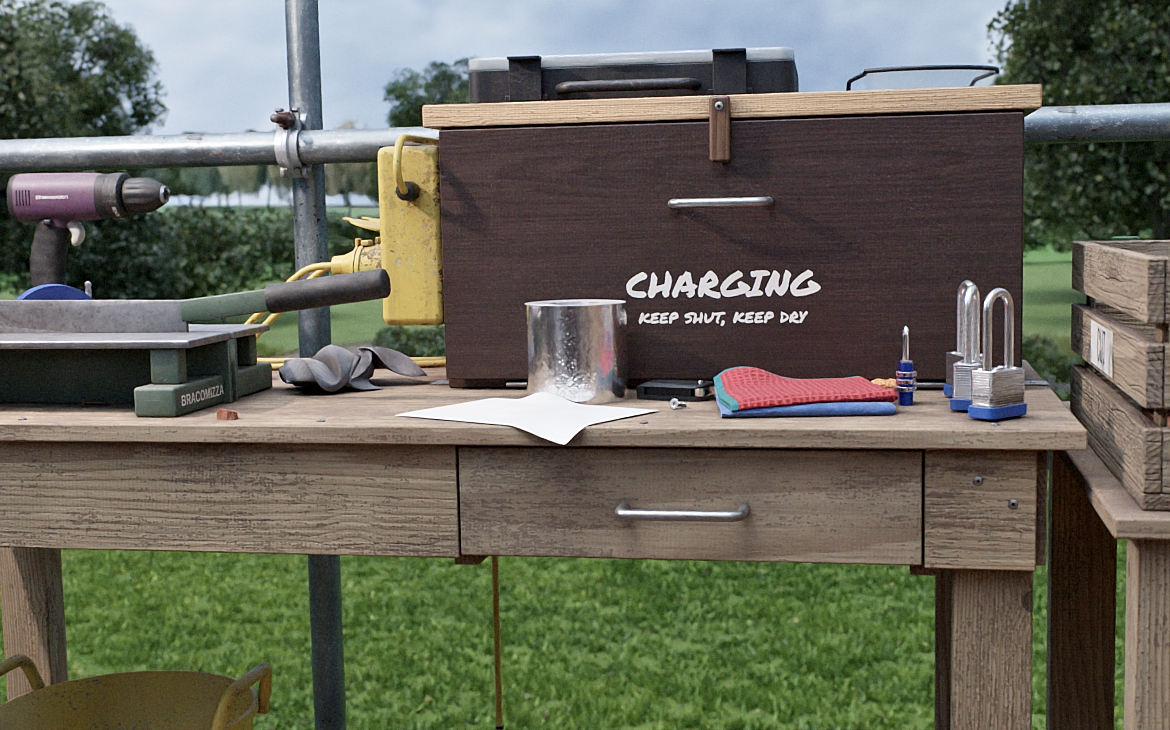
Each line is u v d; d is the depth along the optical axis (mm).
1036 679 11336
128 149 2233
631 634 12849
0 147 2273
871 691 11186
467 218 1691
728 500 1405
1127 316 1677
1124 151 48740
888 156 1600
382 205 1725
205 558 16052
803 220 1623
